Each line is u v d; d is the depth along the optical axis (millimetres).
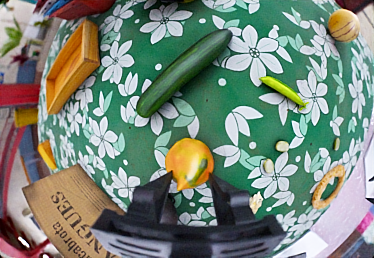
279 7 123
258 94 168
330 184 144
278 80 150
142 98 169
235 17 152
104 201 257
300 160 163
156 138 215
